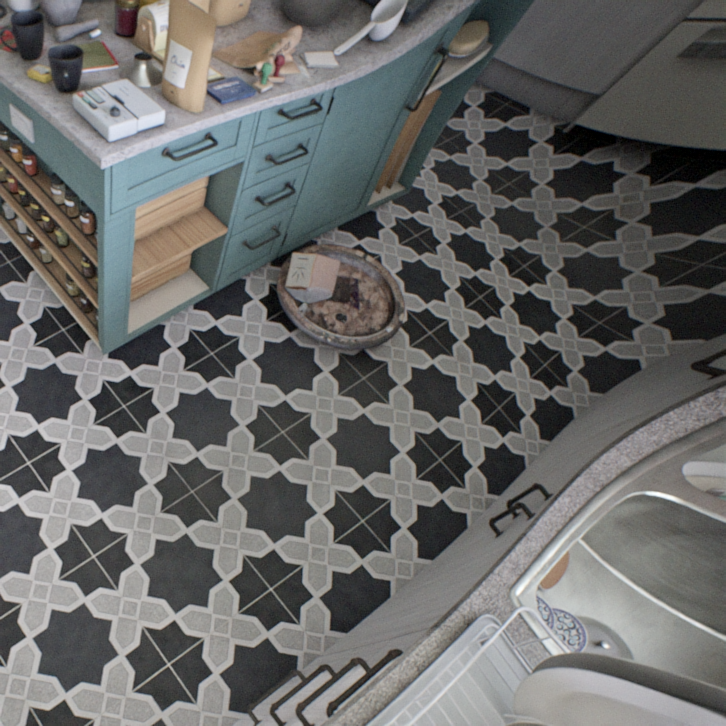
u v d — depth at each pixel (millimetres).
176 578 1743
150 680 1628
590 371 2082
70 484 1861
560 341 2139
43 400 1983
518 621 808
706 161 2466
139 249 1726
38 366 2036
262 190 1695
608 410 1551
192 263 2050
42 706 1598
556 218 2416
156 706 1601
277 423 1957
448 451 1925
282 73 1339
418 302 2180
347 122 1627
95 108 1180
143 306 2010
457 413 1985
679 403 990
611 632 965
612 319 2184
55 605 1707
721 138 2383
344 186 1971
